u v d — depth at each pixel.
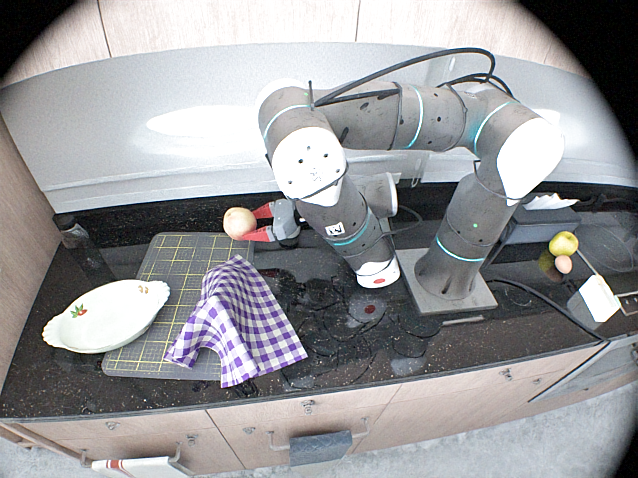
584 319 0.750
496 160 0.510
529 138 0.449
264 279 0.817
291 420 0.826
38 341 0.689
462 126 0.493
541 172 0.499
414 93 0.459
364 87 0.439
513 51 0.507
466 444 1.401
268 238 0.735
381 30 0.474
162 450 0.907
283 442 1.000
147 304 0.745
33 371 0.642
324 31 0.468
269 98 0.447
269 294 0.784
